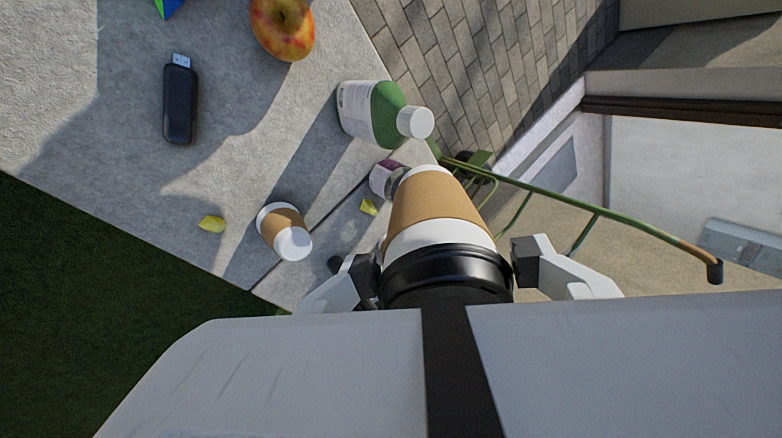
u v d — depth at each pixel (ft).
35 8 0.788
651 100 5.711
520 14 4.828
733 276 3.053
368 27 3.654
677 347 0.195
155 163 1.067
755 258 7.152
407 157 1.668
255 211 1.337
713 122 5.161
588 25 5.845
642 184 8.465
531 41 5.213
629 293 3.443
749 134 5.691
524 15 4.881
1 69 0.800
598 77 6.260
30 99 0.850
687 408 0.166
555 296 0.349
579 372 0.197
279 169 1.314
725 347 0.188
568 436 0.169
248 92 1.127
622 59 5.928
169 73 0.946
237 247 1.363
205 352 0.304
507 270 0.383
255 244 1.404
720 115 4.967
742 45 4.701
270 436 0.213
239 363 0.279
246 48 1.066
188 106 1.008
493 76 5.088
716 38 5.059
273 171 1.303
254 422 0.224
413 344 0.249
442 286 0.345
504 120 5.719
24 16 0.784
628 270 3.594
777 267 6.904
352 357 0.253
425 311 0.274
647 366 0.190
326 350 0.266
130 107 0.969
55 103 0.878
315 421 0.213
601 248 3.921
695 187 7.330
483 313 0.260
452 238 0.377
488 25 4.586
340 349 0.264
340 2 1.163
